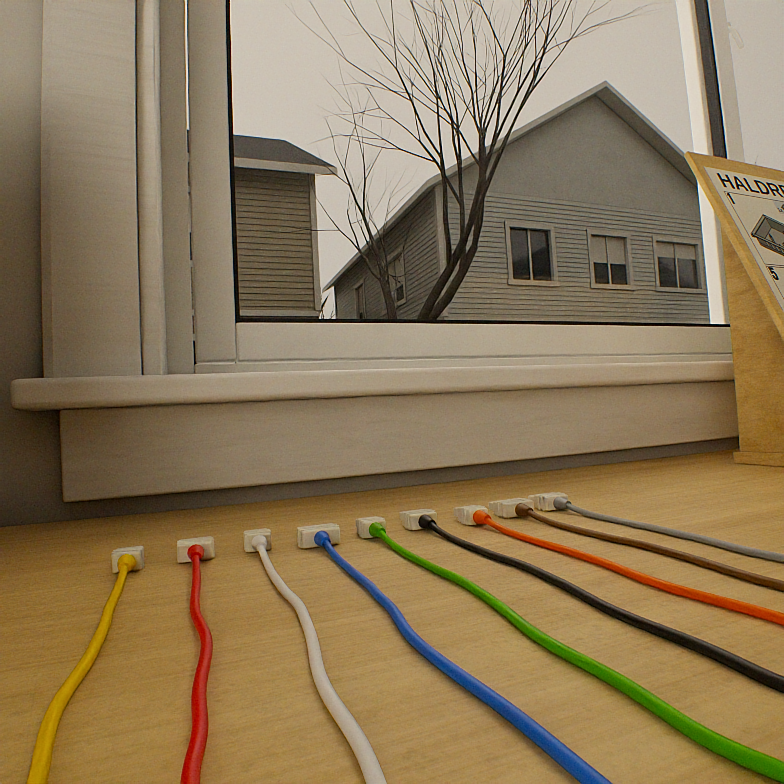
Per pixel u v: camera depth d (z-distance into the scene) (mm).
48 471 410
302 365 586
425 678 138
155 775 102
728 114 865
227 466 445
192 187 563
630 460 610
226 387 417
